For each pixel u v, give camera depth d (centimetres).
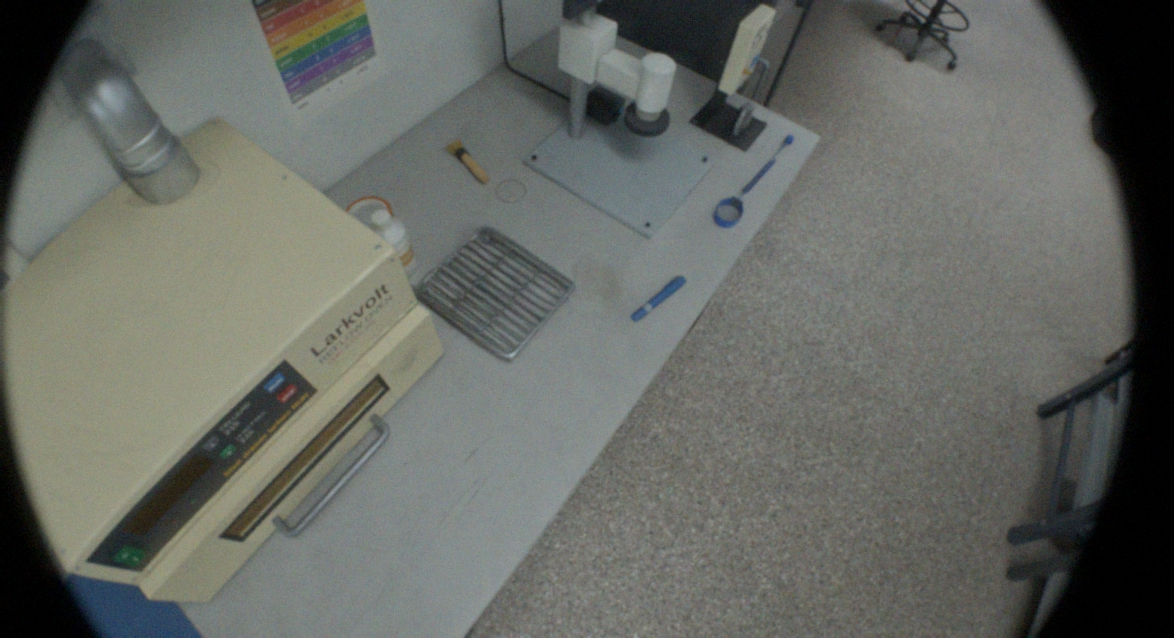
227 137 63.4
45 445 41.8
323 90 80.3
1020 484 160.9
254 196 58.5
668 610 139.6
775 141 107.4
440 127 103.7
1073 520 123.5
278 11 65.9
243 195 58.5
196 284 52.0
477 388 75.9
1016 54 317.8
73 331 48.2
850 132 248.8
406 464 69.8
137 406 44.9
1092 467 134.7
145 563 46.7
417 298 83.1
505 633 134.6
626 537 149.2
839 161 236.8
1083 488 131.9
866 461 164.0
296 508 65.8
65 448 42.0
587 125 104.2
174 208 57.1
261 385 49.2
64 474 40.8
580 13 72.7
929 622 138.4
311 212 57.6
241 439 50.9
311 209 57.8
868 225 217.1
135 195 57.9
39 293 50.2
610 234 92.0
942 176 238.0
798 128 110.2
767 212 96.8
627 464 160.1
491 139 102.6
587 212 94.3
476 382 76.4
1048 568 126.3
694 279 88.0
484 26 103.4
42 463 40.9
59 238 54.2
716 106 106.9
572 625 136.6
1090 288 209.5
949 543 150.7
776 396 174.4
